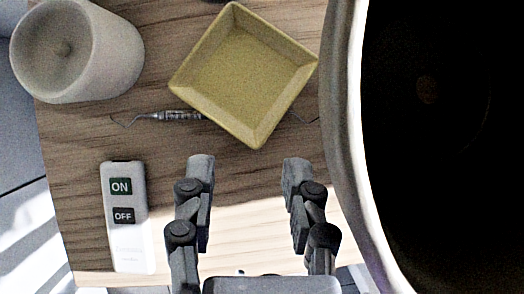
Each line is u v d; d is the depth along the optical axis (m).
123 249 0.315
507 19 0.251
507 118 0.287
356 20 0.100
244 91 0.301
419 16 0.298
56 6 0.214
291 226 0.162
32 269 0.745
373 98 0.306
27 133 0.823
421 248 0.184
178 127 0.316
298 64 0.301
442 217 0.239
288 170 0.178
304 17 0.306
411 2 0.279
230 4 0.287
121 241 0.314
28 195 0.793
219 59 0.301
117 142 0.317
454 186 0.281
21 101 0.804
